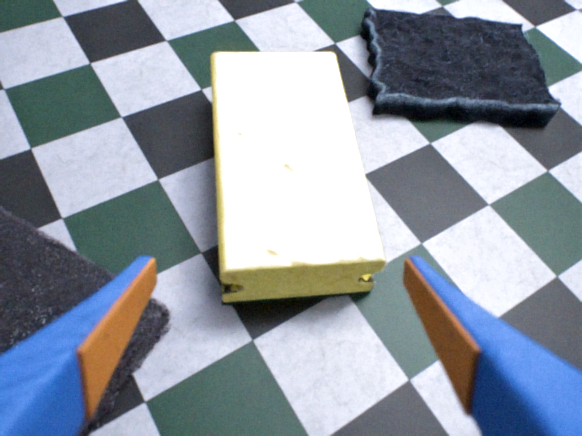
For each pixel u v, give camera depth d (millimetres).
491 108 337
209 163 304
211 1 393
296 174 254
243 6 393
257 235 232
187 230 277
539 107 336
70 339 91
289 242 231
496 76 349
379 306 263
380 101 328
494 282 278
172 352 239
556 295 278
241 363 240
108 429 218
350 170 259
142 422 221
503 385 81
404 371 245
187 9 384
